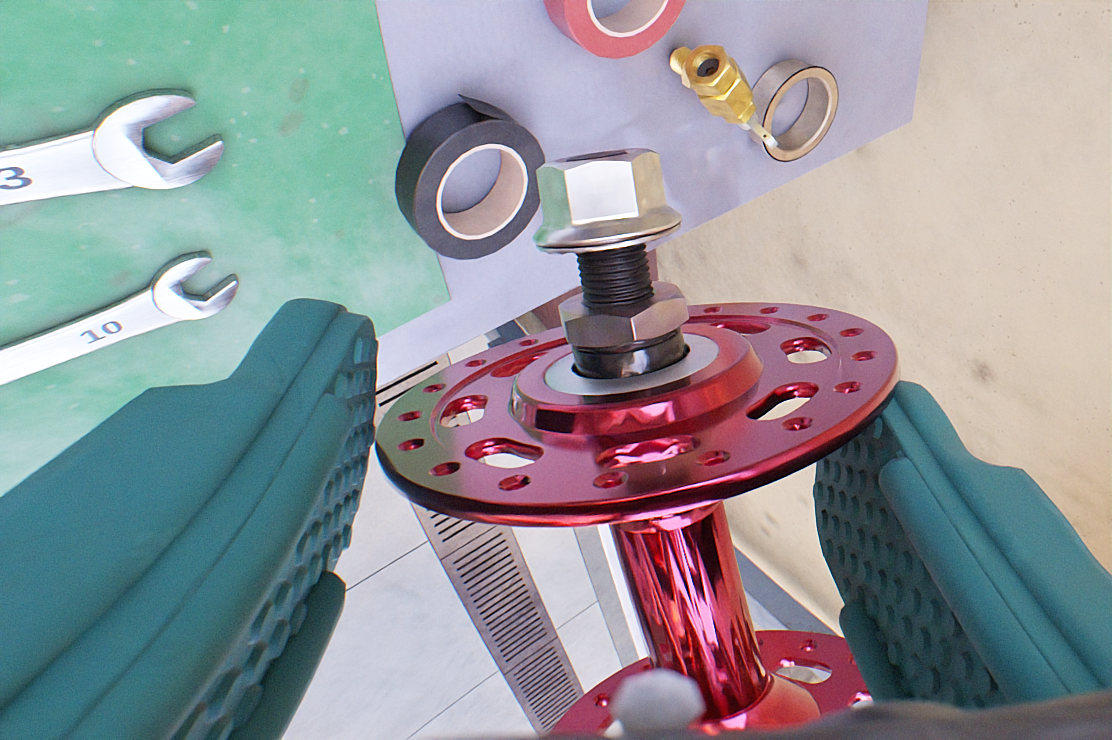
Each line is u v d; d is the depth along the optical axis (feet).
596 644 5.951
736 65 1.113
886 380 0.348
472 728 5.041
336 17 0.729
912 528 0.274
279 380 0.211
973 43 1.645
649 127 1.167
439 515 4.163
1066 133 1.581
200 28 0.621
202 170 0.650
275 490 0.174
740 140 1.336
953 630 0.250
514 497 0.252
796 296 2.319
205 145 0.649
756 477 0.277
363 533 3.744
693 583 0.355
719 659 0.360
